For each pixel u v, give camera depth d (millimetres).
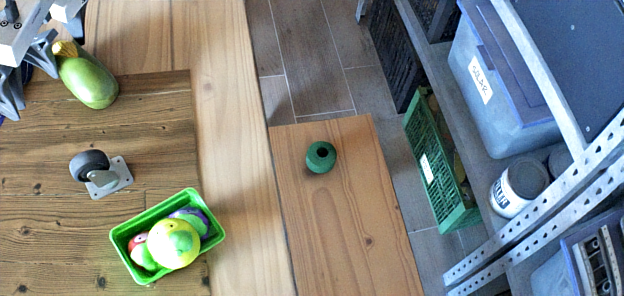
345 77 1668
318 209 927
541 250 863
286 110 1573
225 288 515
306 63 1707
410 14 1381
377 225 900
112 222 565
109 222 564
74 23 709
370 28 1805
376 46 1745
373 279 822
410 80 1445
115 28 791
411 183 1391
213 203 592
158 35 783
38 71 725
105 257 532
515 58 1004
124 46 765
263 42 1769
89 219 565
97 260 528
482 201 991
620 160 564
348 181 969
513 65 991
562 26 732
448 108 1161
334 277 828
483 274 957
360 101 1599
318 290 810
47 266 515
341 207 929
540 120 895
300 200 940
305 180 971
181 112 682
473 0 1133
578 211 654
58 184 595
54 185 594
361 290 808
